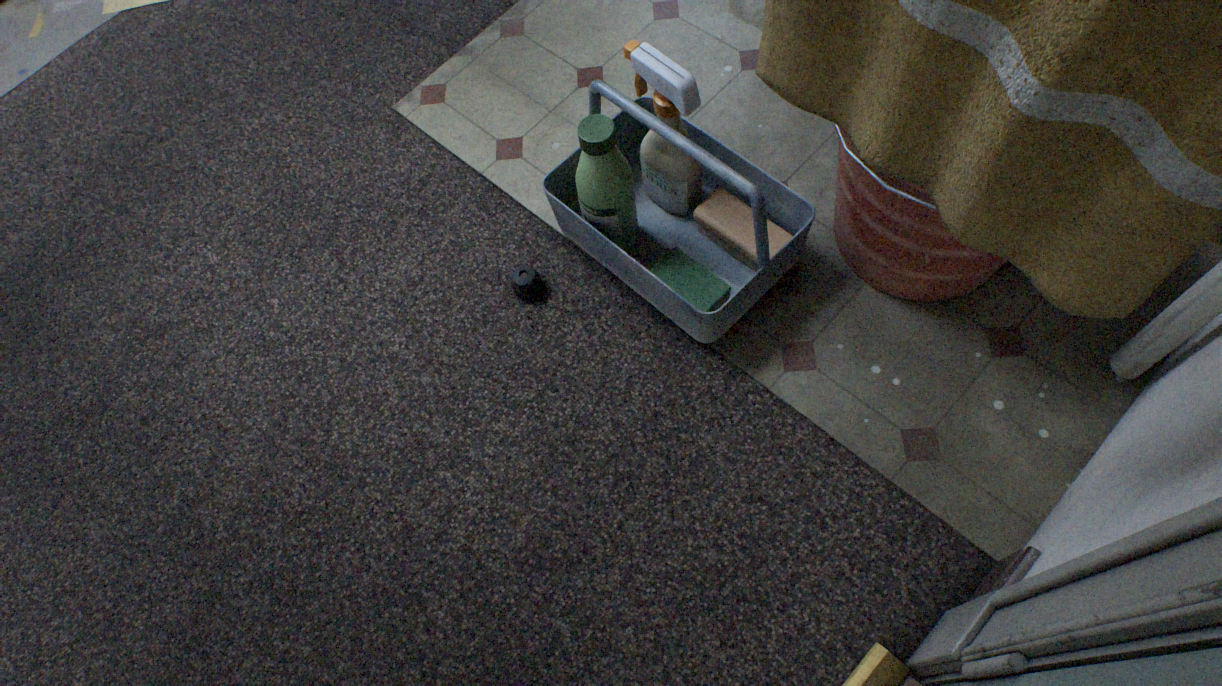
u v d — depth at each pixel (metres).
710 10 1.159
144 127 1.207
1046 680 0.473
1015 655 0.525
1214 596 0.327
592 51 1.154
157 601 0.895
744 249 0.937
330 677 0.837
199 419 0.985
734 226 0.945
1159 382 0.807
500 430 0.929
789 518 0.847
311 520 0.912
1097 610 0.438
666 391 0.924
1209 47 0.312
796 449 0.877
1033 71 0.356
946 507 0.828
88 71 1.275
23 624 0.903
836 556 0.825
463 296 1.011
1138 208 0.375
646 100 0.988
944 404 0.874
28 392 1.033
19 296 1.101
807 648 0.792
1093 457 0.825
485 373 0.962
